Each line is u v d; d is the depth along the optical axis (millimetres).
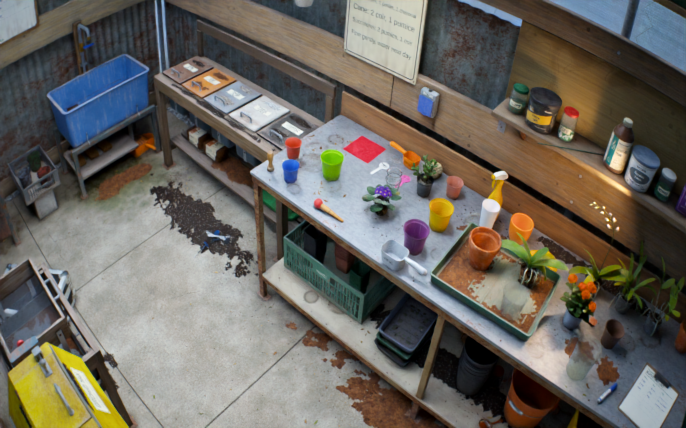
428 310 2845
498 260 2358
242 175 3712
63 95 3540
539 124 2117
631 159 1914
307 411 2680
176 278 3225
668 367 1966
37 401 1315
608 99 2024
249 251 3466
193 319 3017
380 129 2960
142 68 3762
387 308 2979
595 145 2139
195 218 3631
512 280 2278
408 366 2710
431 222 2445
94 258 3247
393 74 2741
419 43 2543
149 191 3792
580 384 1900
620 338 1972
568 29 2010
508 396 2361
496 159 2566
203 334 2950
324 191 2595
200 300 3126
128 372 2681
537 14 2076
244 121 3167
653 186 1973
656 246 2134
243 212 3730
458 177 2648
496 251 2206
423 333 2733
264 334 3008
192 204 3735
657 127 1912
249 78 3766
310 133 2944
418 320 2790
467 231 2444
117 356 2742
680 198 1834
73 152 3404
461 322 2107
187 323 2990
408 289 2246
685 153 1862
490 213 2403
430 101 2609
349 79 2983
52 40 3325
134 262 3273
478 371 2431
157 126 4420
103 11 3621
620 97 1980
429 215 2461
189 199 3770
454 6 2456
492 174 2592
